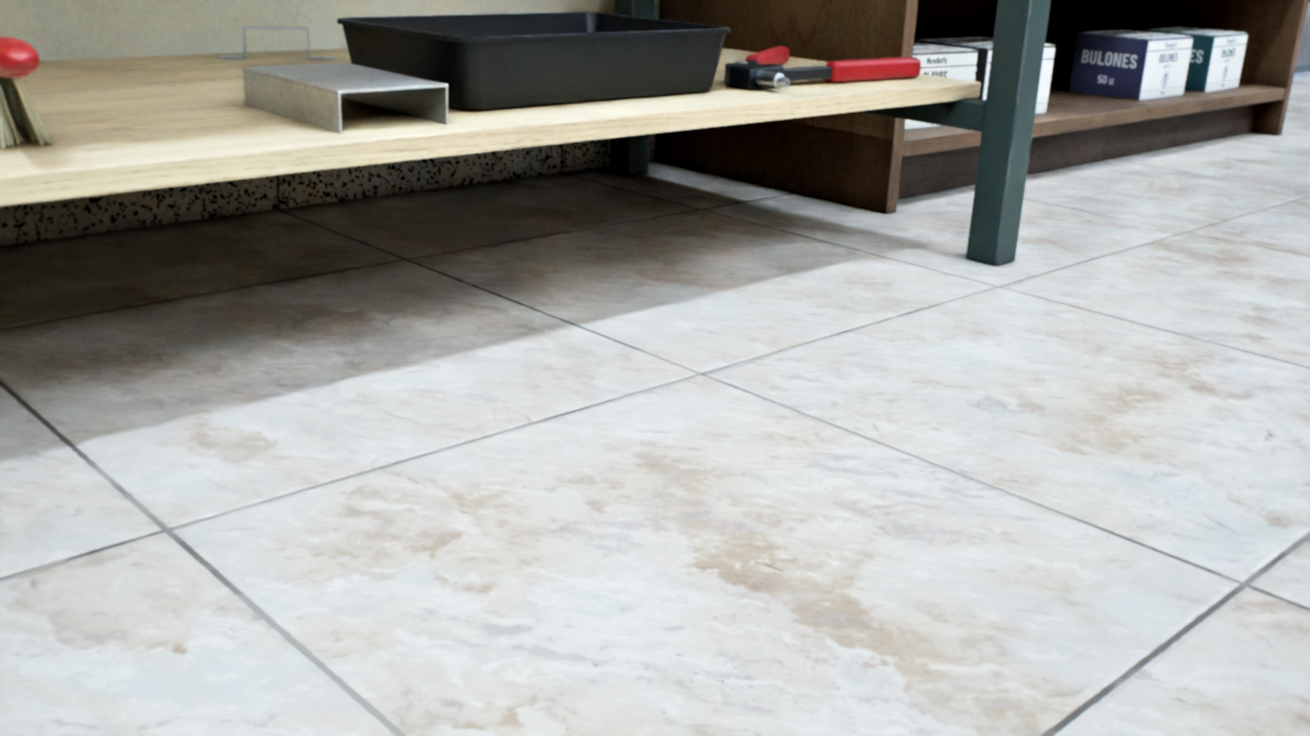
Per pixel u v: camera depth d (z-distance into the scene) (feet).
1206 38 7.205
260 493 2.465
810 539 2.367
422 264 4.138
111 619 2.007
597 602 2.118
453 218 4.790
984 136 4.319
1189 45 7.023
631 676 1.912
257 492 2.469
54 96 3.264
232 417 2.829
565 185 5.473
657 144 6.077
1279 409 3.134
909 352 3.454
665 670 1.931
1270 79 7.783
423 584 2.153
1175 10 8.130
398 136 2.856
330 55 4.448
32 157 2.466
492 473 2.596
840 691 1.895
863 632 2.058
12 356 3.154
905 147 5.125
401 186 5.162
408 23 3.731
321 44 4.760
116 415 2.814
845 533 2.396
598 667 1.932
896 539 2.380
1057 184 5.946
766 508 2.487
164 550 2.231
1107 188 5.899
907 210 5.246
